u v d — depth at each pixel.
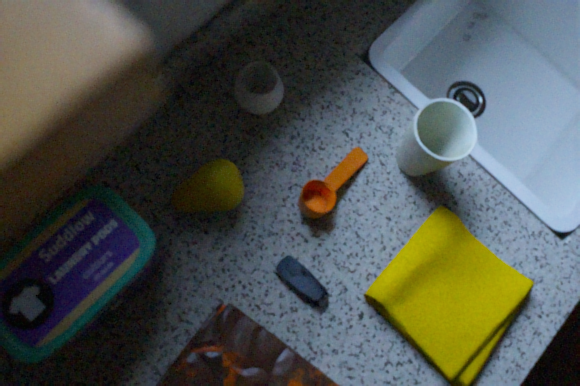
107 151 0.589
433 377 0.574
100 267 0.453
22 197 0.077
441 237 0.590
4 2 0.073
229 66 0.643
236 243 0.587
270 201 0.605
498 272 0.602
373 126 0.645
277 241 0.593
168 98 0.615
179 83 0.608
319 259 0.594
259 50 0.654
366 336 0.577
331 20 0.678
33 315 0.436
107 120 0.080
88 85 0.071
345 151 0.632
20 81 0.070
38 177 0.076
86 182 0.584
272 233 0.595
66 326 0.437
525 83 0.962
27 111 0.069
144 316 0.555
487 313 0.583
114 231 0.463
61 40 0.072
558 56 0.954
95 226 0.462
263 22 0.665
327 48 0.666
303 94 0.645
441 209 0.615
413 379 0.571
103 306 0.446
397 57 0.808
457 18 0.981
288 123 0.633
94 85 0.071
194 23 0.559
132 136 0.605
